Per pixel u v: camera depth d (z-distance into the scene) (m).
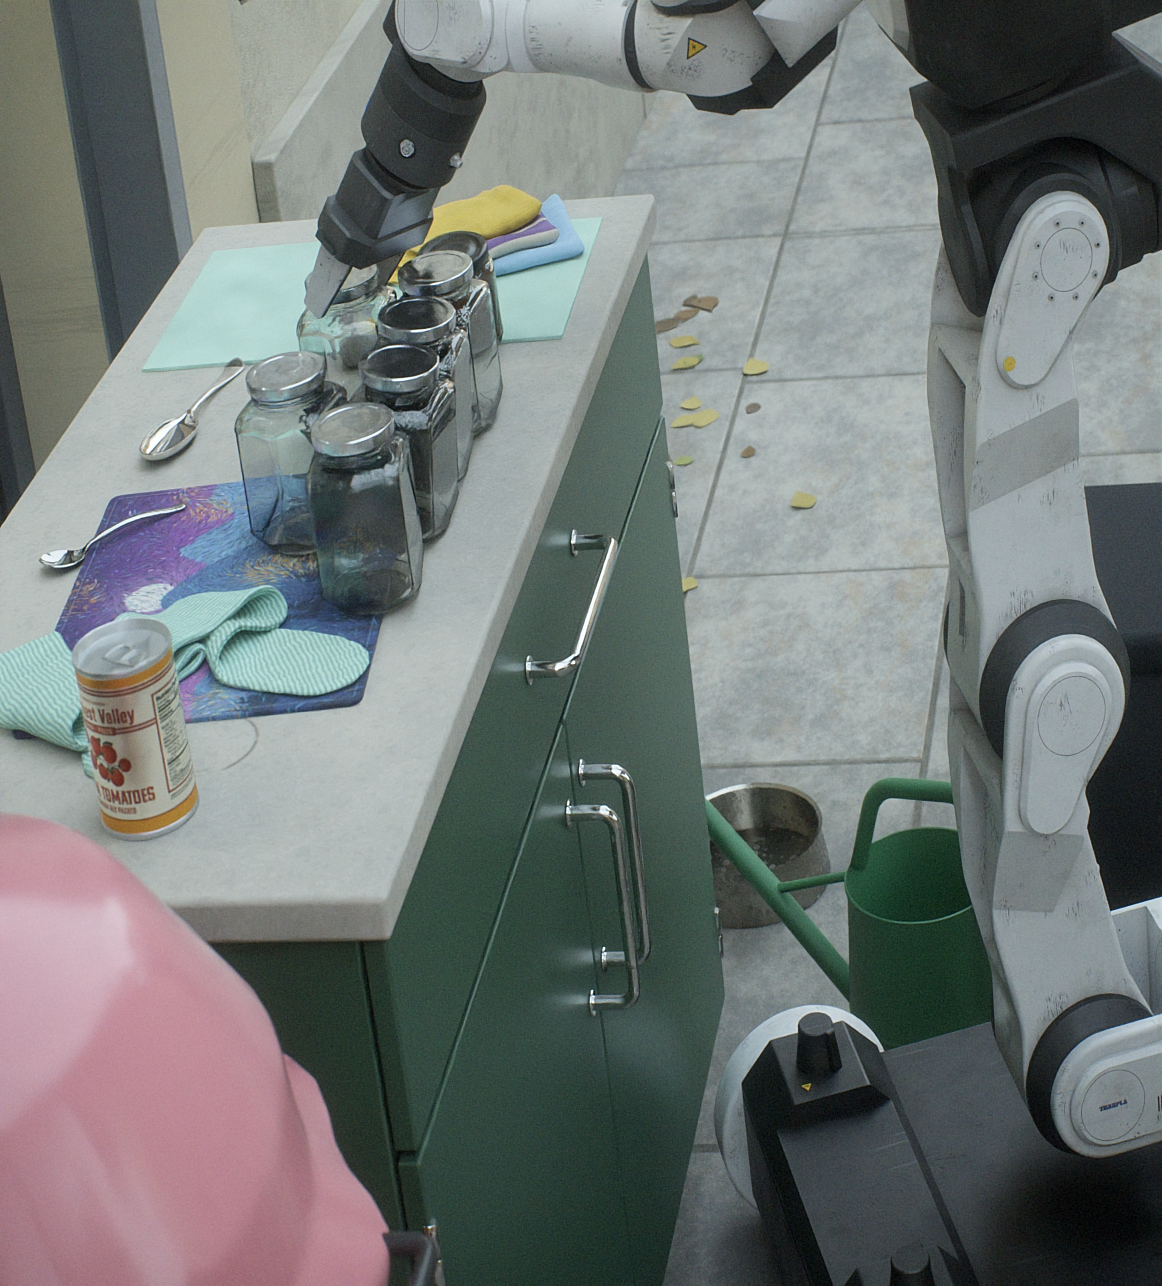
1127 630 3.316
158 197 3.216
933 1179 2.908
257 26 3.779
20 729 2.237
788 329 5.125
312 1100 1.740
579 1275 2.568
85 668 2.079
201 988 1.599
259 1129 1.580
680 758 3.092
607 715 2.752
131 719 2.068
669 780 3.031
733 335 5.135
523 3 2.349
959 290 2.615
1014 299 2.511
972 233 2.532
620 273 2.839
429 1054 2.130
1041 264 2.504
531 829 2.451
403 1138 2.091
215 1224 1.520
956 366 2.607
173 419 2.675
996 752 2.682
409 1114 2.083
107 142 3.202
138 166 3.207
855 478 4.625
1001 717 2.656
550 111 5.254
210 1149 1.537
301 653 2.274
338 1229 1.622
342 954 2.039
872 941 3.271
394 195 2.476
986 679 2.655
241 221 3.698
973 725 2.798
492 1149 2.294
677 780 3.073
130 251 3.245
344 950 2.038
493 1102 2.302
